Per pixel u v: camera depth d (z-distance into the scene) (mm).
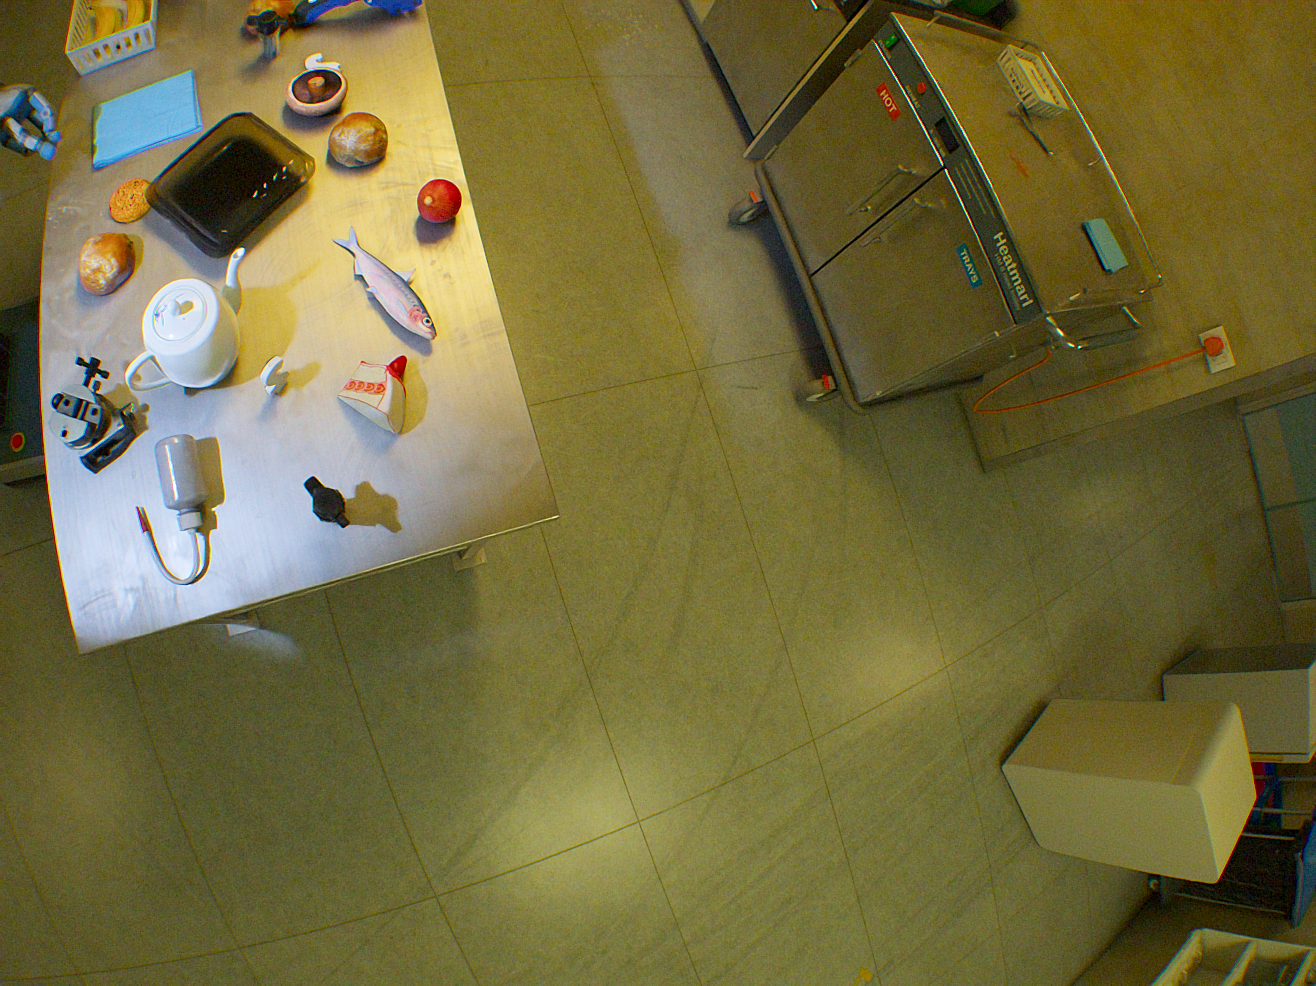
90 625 705
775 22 1883
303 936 1383
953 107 1332
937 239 1518
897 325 1739
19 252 1358
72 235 758
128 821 1274
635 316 2029
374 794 1538
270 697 1492
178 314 683
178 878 1293
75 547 713
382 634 1625
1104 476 2746
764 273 2229
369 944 1441
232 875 1353
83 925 1136
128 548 745
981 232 1390
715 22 2153
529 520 955
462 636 1695
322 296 901
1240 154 1175
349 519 867
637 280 2054
